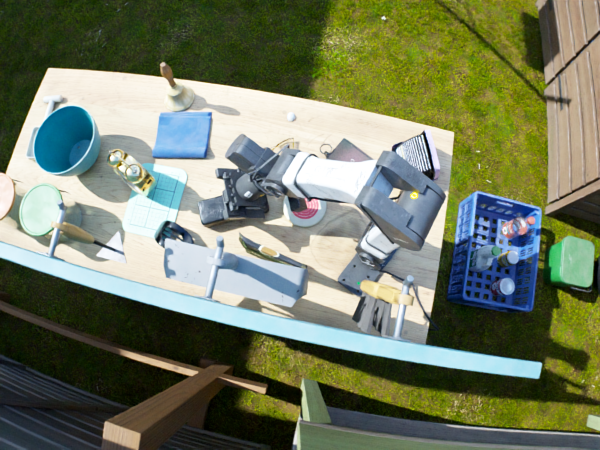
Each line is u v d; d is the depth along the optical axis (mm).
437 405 1704
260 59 2051
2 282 1819
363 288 752
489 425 1673
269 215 998
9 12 2189
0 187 895
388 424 1498
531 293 1616
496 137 1962
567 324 1762
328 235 987
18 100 2034
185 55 2061
